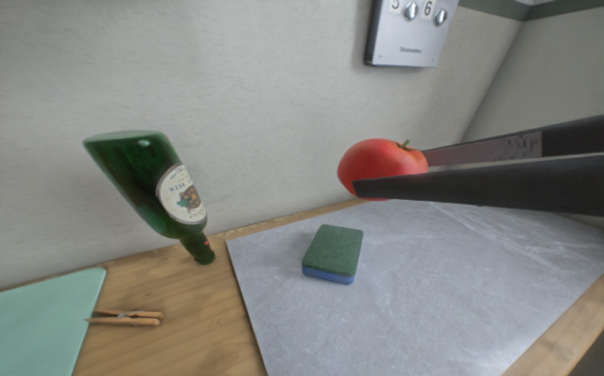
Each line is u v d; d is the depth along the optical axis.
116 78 0.187
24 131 0.182
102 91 0.188
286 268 0.274
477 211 0.400
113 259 0.296
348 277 0.238
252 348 0.193
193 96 0.220
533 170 0.069
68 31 0.160
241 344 0.196
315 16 0.223
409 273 0.267
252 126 0.266
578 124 0.107
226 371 0.177
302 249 0.306
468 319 0.214
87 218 0.248
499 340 0.196
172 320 0.216
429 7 0.250
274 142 0.293
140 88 0.198
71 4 0.153
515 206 0.078
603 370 0.423
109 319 0.208
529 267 0.276
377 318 0.215
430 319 0.214
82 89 0.182
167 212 0.194
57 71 0.170
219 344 0.196
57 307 0.225
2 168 0.190
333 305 0.227
